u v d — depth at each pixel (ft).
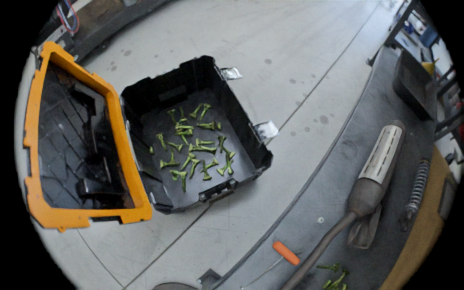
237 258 1.997
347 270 1.359
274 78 2.979
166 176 2.272
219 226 2.136
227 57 3.078
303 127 2.695
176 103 2.641
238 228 2.142
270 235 1.544
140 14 3.029
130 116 2.073
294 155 2.531
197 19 3.460
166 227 2.071
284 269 1.420
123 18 2.777
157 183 2.030
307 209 1.645
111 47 3.095
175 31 3.287
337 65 3.255
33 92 0.691
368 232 1.364
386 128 1.810
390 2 5.311
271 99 2.826
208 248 2.021
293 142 2.599
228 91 2.146
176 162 2.317
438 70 3.606
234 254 2.015
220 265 1.948
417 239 1.772
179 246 1.997
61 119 1.026
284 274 1.400
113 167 1.357
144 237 1.986
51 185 0.729
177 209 1.682
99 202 1.088
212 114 2.626
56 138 0.917
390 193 1.732
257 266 1.425
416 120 2.181
